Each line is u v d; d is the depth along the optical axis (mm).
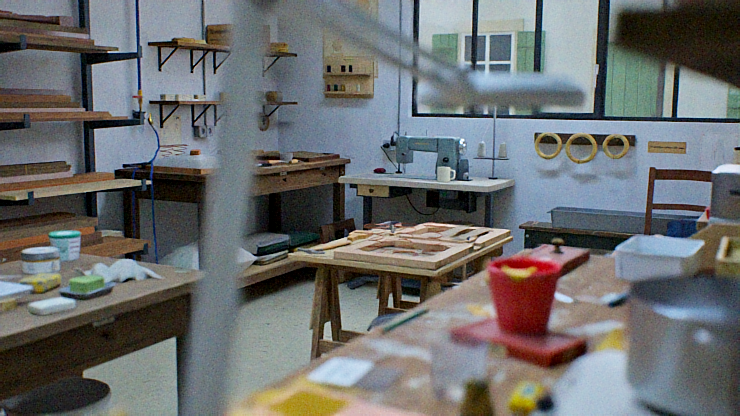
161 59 4941
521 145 5233
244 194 469
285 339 4237
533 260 1243
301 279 5663
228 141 452
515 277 1147
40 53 4150
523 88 784
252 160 474
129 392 3449
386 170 5716
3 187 3790
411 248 3503
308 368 1074
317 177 5420
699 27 317
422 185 5006
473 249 3407
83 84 4366
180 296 2284
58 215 4070
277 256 5319
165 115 5007
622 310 1391
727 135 4652
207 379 451
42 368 1871
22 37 3536
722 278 860
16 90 3802
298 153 5633
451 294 1495
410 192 5420
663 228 4664
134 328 2130
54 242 2491
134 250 4266
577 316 1349
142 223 4898
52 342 1892
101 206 4595
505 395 982
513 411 921
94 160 4439
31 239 3699
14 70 4019
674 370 720
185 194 4461
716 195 2039
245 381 3598
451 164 5102
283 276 5754
